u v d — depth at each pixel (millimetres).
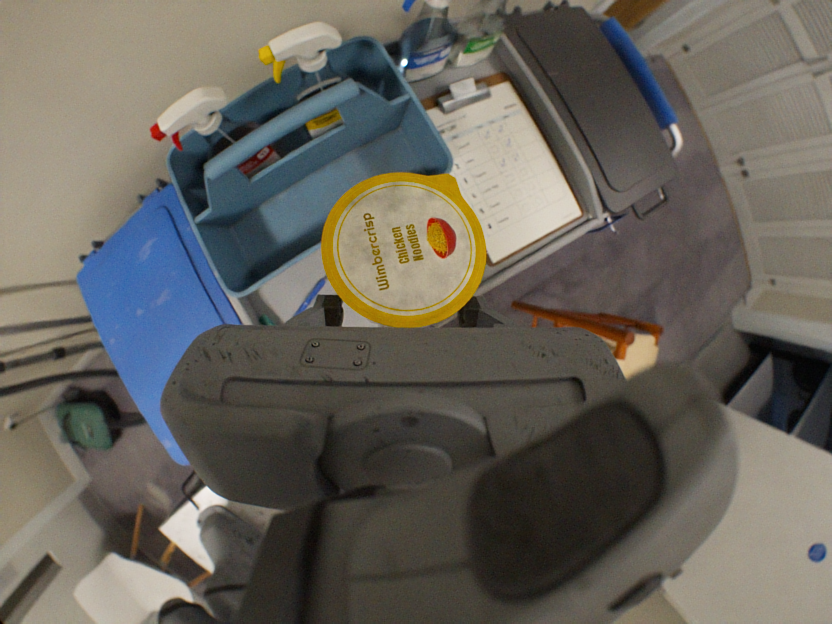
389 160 563
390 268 188
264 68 507
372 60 474
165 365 510
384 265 187
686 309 1754
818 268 1193
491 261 609
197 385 112
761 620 328
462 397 128
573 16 533
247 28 377
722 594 493
